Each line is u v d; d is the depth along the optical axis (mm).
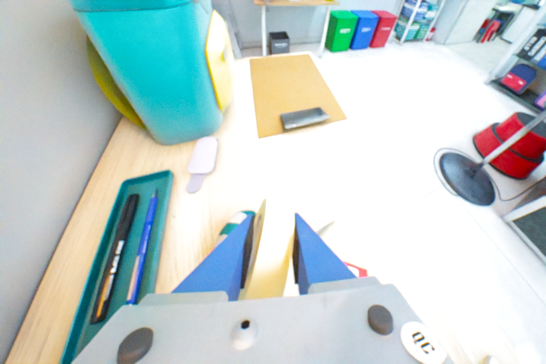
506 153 1242
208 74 320
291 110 458
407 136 1491
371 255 248
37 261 187
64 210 232
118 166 302
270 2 1660
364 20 2386
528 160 1169
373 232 271
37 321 159
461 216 1029
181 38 247
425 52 2890
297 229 102
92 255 209
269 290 84
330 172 343
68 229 225
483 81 2357
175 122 317
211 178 310
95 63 271
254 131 399
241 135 387
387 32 2684
